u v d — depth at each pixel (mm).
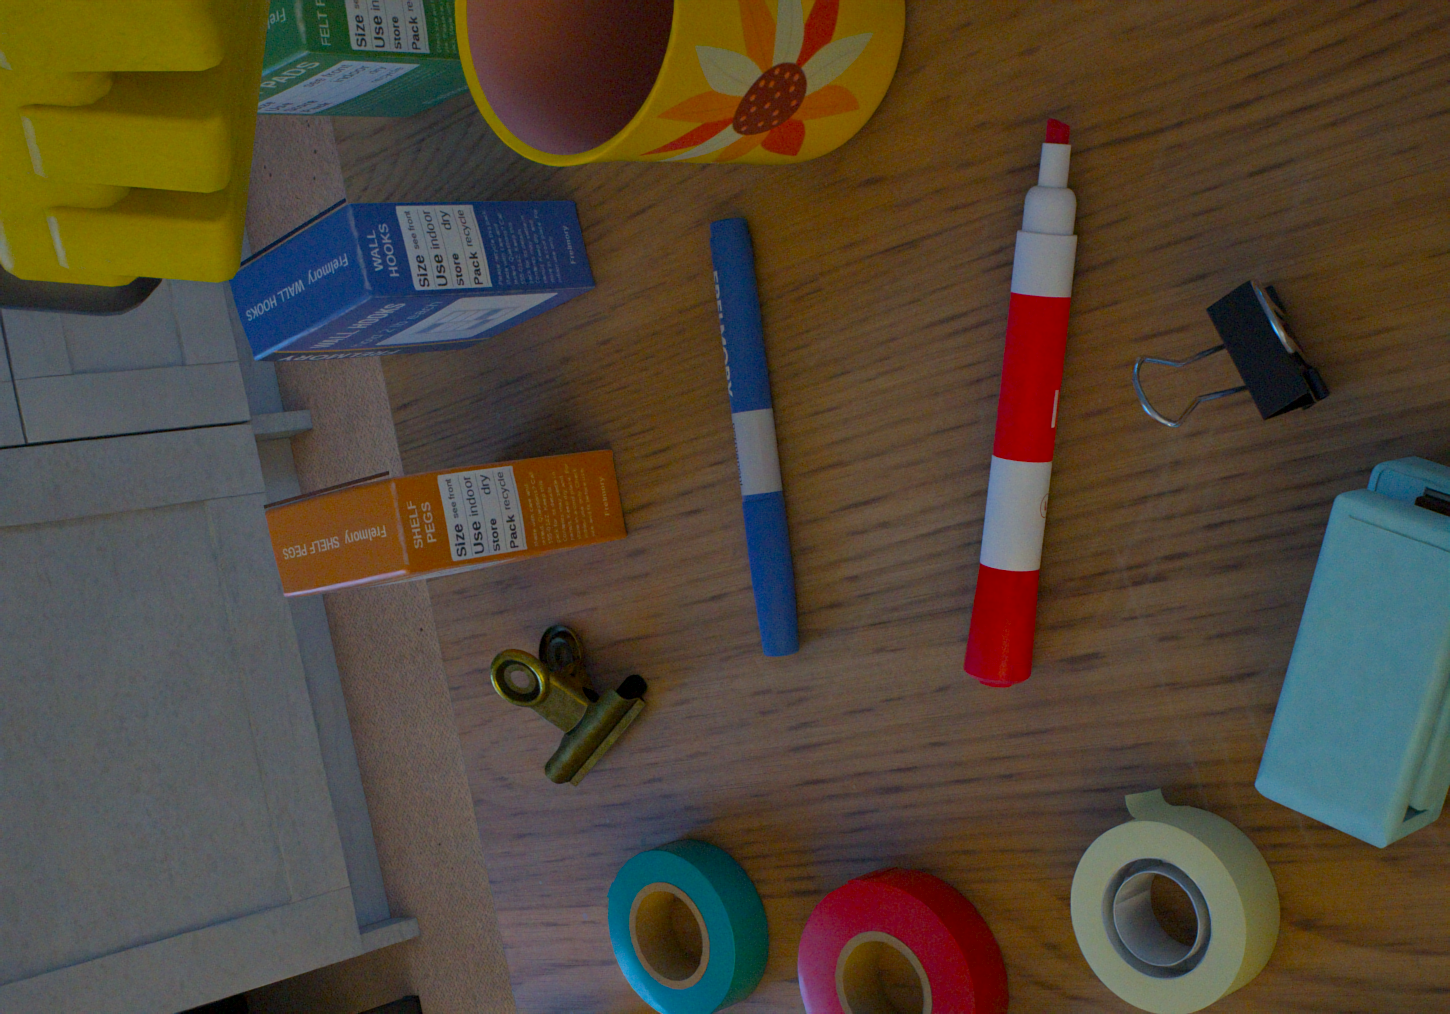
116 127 103
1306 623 482
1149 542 547
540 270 665
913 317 590
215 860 1926
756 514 633
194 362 1954
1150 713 557
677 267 654
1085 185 540
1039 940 600
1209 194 514
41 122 103
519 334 715
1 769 1788
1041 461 555
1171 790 557
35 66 98
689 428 664
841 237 604
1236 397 520
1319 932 531
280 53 627
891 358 599
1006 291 565
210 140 105
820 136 576
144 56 97
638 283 668
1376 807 477
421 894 2078
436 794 2028
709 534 666
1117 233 536
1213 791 547
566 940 758
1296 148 494
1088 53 531
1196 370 527
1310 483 510
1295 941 537
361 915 2099
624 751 716
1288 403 489
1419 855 506
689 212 646
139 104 103
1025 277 541
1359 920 522
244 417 1986
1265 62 495
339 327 644
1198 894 539
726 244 621
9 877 1783
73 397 1862
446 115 721
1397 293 483
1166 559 545
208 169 107
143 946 1857
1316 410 504
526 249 662
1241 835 541
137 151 106
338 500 647
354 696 2098
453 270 640
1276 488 517
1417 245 477
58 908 1812
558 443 711
